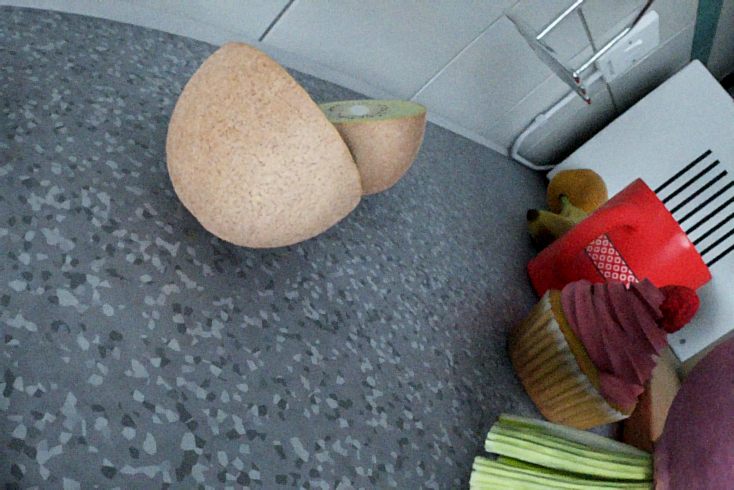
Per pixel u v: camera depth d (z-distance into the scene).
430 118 0.360
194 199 0.094
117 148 0.097
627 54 0.447
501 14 0.284
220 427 0.085
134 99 0.110
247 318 0.106
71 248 0.075
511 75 0.380
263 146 0.089
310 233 0.112
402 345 0.151
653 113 0.536
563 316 0.195
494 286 0.247
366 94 0.277
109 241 0.084
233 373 0.094
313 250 0.142
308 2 0.183
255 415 0.093
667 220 0.253
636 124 0.547
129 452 0.067
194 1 0.141
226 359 0.095
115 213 0.088
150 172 0.103
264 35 0.188
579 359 0.183
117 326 0.077
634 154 0.557
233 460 0.083
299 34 0.200
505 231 0.329
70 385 0.063
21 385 0.055
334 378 0.118
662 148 0.543
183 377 0.084
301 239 0.114
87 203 0.082
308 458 0.098
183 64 0.139
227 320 0.101
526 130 0.510
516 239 0.339
